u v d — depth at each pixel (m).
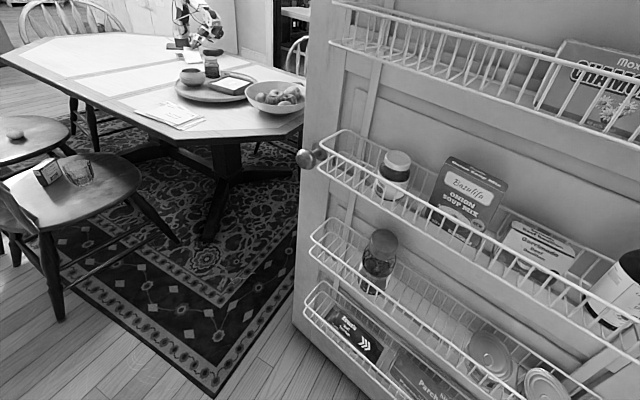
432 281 0.628
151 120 1.038
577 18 0.337
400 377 0.718
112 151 1.889
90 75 1.264
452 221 0.455
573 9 0.337
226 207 1.643
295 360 1.069
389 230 0.613
